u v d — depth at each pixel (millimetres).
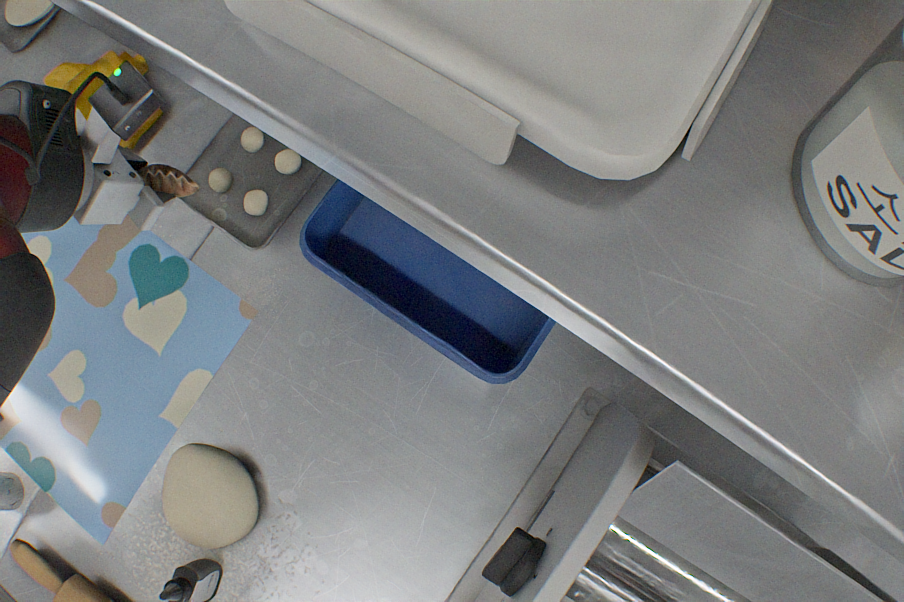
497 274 276
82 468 691
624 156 234
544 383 712
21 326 330
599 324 256
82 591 622
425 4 251
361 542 679
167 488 647
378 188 273
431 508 686
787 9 285
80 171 464
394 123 271
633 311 255
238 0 270
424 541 680
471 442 700
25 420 701
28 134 421
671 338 253
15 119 420
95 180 494
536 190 265
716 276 258
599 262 259
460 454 698
